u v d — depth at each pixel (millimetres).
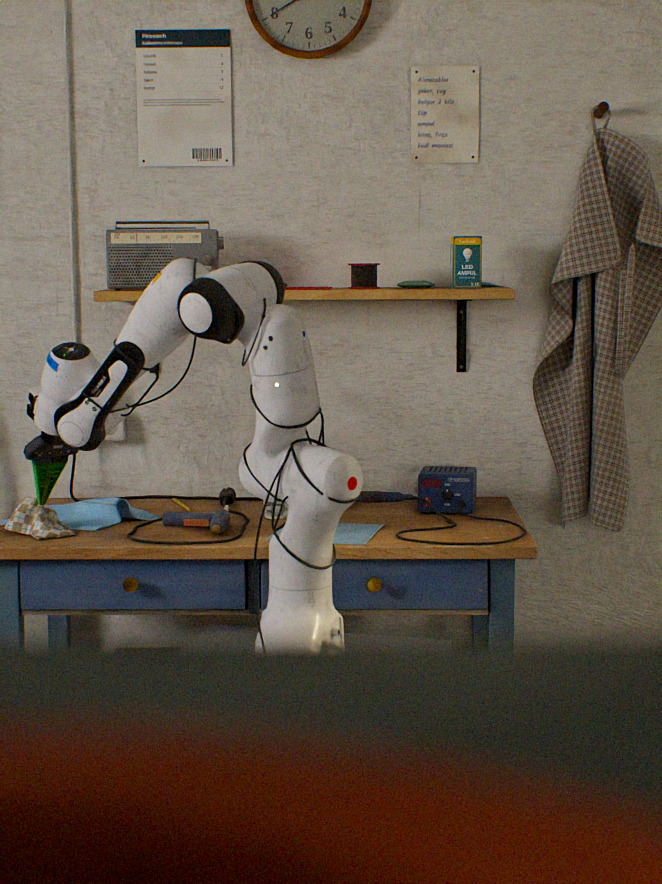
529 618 3299
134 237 3031
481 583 2745
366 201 3172
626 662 304
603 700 278
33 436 3262
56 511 3005
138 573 2756
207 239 3040
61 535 2812
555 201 3164
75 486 3276
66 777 165
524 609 3297
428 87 3130
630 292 3074
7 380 3246
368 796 163
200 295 2325
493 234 3177
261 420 2405
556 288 3125
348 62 3130
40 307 3221
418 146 3149
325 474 2355
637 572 3279
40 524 2817
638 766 243
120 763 174
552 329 3158
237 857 155
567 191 3161
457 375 3223
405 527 2898
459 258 3036
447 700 279
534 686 288
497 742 255
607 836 154
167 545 2736
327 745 254
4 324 3228
